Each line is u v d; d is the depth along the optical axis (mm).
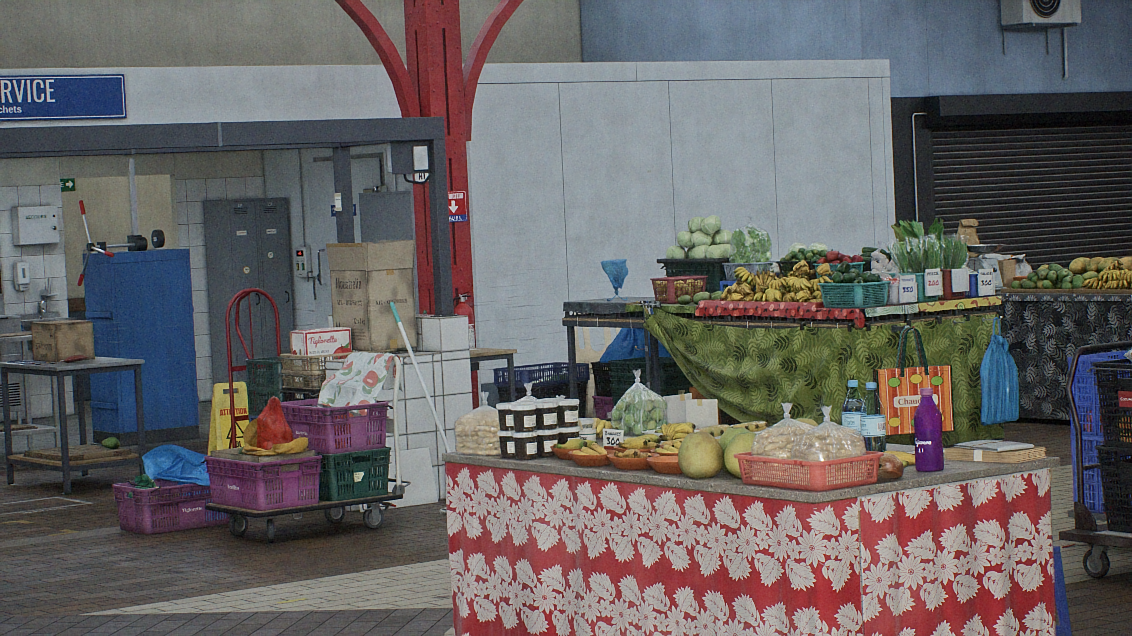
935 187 23355
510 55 25600
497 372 17688
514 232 19956
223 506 12832
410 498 13957
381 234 20002
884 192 22350
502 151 19875
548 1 25874
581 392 17689
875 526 7163
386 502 13099
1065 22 23713
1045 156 24214
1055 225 24314
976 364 15222
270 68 18614
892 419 14586
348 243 14178
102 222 22922
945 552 7342
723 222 21244
